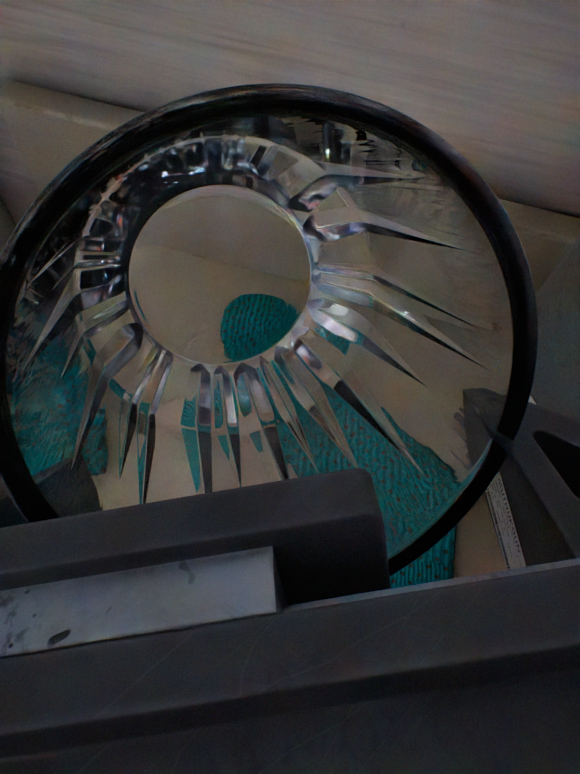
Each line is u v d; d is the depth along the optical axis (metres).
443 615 0.050
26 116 0.367
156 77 0.341
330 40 0.292
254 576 0.060
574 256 0.234
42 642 0.058
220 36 0.307
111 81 0.353
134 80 0.348
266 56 0.310
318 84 0.316
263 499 0.065
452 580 0.062
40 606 0.061
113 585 0.062
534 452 0.101
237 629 0.052
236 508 0.065
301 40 0.296
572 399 0.248
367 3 0.272
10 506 0.096
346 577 0.067
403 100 0.310
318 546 0.063
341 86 0.313
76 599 0.061
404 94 0.307
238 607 0.057
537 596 0.050
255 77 0.323
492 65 0.280
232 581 0.060
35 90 0.366
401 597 0.052
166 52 0.325
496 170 0.332
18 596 0.063
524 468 0.098
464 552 0.355
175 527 0.064
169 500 0.068
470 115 0.306
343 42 0.291
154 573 0.062
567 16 0.253
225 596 0.059
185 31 0.310
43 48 0.346
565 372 0.244
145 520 0.065
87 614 0.059
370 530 0.063
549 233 0.333
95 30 0.325
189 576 0.061
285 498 0.065
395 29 0.278
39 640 0.058
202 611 0.058
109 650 0.053
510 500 0.107
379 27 0.280
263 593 0.058
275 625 0.052
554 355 0.248
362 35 0.285
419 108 0.311
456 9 0.263
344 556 0.065
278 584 0.063
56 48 0.343
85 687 0.050
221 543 0.062
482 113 0.304
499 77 0.285
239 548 0.063
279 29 0.295
